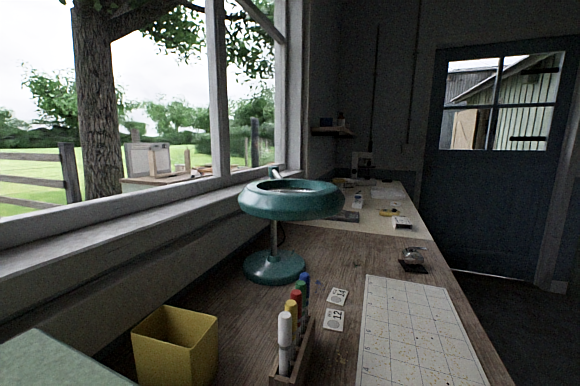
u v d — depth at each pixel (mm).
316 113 1656
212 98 781
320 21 1586
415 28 2111
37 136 34234
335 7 2001
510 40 1991
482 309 1868
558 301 1968
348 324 487
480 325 486
